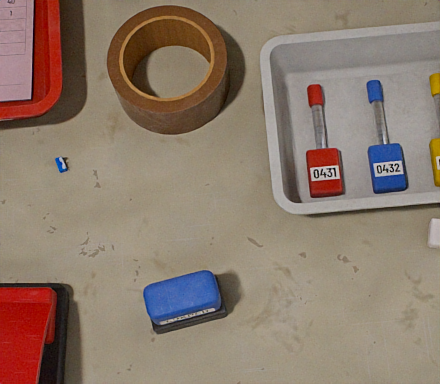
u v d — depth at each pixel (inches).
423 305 27.31
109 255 28.10
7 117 27.74
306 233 28.11
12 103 29.66
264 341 27.13
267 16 30.47
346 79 29.56
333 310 27.35
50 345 26.66
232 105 29.52
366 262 27.77
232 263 27.89
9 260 28.15
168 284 25.32
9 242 28.33
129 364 27.04
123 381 26.90
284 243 28.04
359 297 27.44
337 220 28.21
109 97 29.74
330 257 27.85
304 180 28.54
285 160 28.48
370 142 28.86
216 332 27.26
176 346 27.17
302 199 28.35
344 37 27.95
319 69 29.44
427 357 26.83
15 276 27.99
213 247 28.07
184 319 26.57
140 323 27.41
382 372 26.74
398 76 29.54
